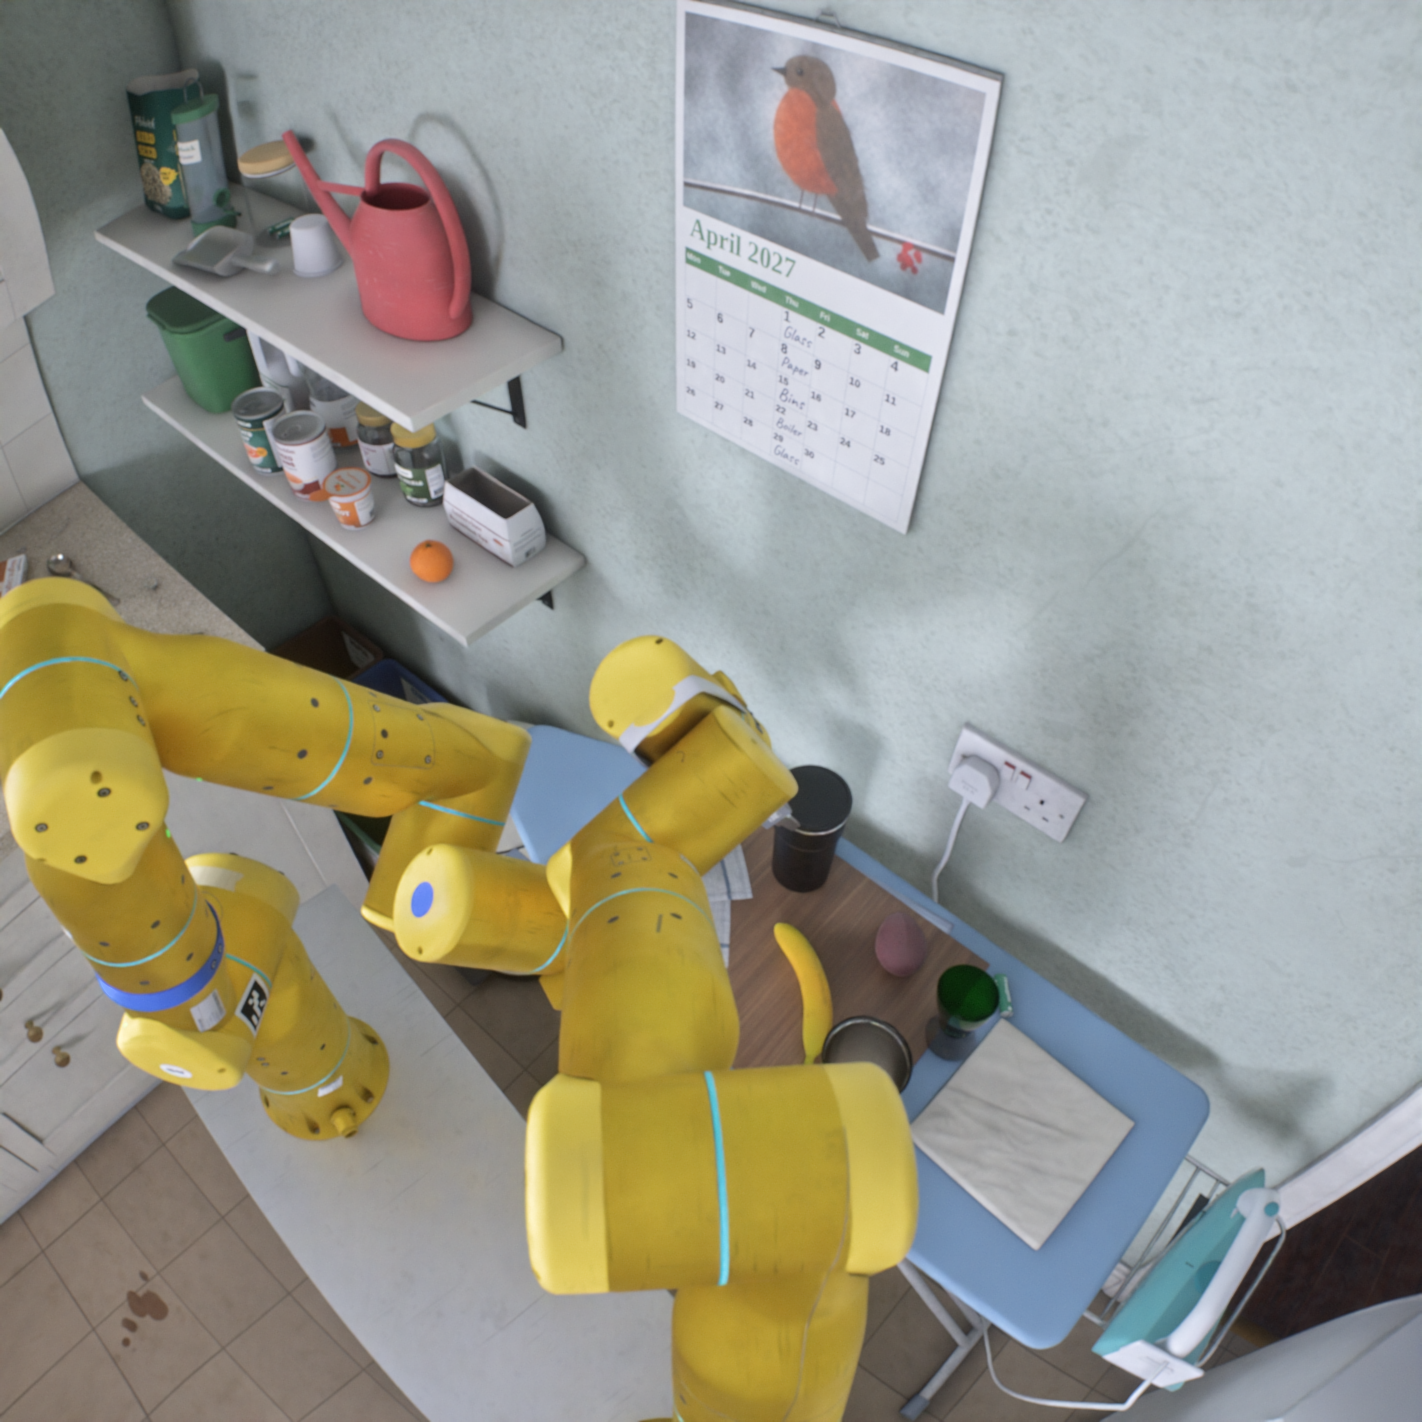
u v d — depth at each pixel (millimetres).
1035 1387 1631
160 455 1820
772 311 936
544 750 1396
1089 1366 1649
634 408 1169
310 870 1886
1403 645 721
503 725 937
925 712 1146
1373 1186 1823
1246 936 1017
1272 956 1008
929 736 1168
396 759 823
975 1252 1010
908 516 974
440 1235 1125
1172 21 551
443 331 1156
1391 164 513
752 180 862
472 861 844
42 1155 1624
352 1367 1620
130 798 586
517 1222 1139
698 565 1271
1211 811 953
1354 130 516
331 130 1229
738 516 1160
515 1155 1186
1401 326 581
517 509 1443
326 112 1211
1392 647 729
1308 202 576
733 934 1227
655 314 1053
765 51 771
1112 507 830
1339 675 777
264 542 2116
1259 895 973
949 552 978
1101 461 812
